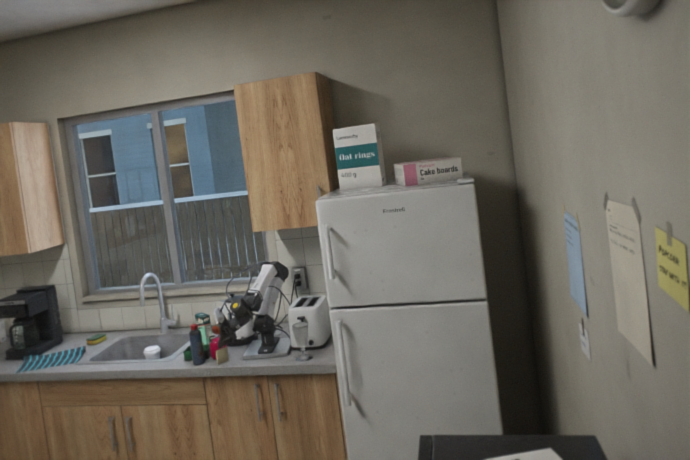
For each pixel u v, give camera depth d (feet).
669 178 2.753
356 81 9.631
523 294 9.232
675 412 3.050
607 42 3.483
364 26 9.527
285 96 8.863
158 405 8.871
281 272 9.112
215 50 10.210
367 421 7.627
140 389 8.928
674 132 2.629
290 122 8.875
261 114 8.981
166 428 8.867
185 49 10.350
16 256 11.596
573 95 4.531
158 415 8.884
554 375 7.395
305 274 10.048
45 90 11.141
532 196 7.494
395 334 7.442
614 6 2.917
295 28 9.819
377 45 9.499
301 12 9.772
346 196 7.573
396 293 7.397
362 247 7.461
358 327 7.557
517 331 9.299
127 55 10.647
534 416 9.337
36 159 10.723
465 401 7.285
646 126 2.982
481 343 7.180
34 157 10.677
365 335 7.542
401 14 9.364
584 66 4.091
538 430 9.338
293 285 9.743
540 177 6.652
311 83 8.745
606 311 4.282
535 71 6.154
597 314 4.586
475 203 7.073
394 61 9.450
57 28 10.804
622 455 4.309
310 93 8.761
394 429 7.544
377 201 7.365
